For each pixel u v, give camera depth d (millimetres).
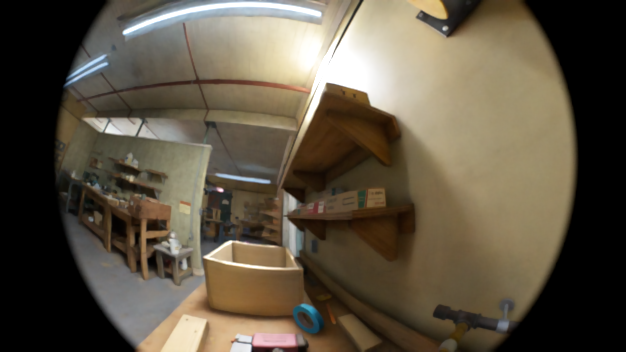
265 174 6548
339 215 311
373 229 318
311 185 933
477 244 115
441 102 254
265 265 717
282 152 4352
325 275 662
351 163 678
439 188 256
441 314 76
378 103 538
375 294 335
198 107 2192
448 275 146
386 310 251
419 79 319
